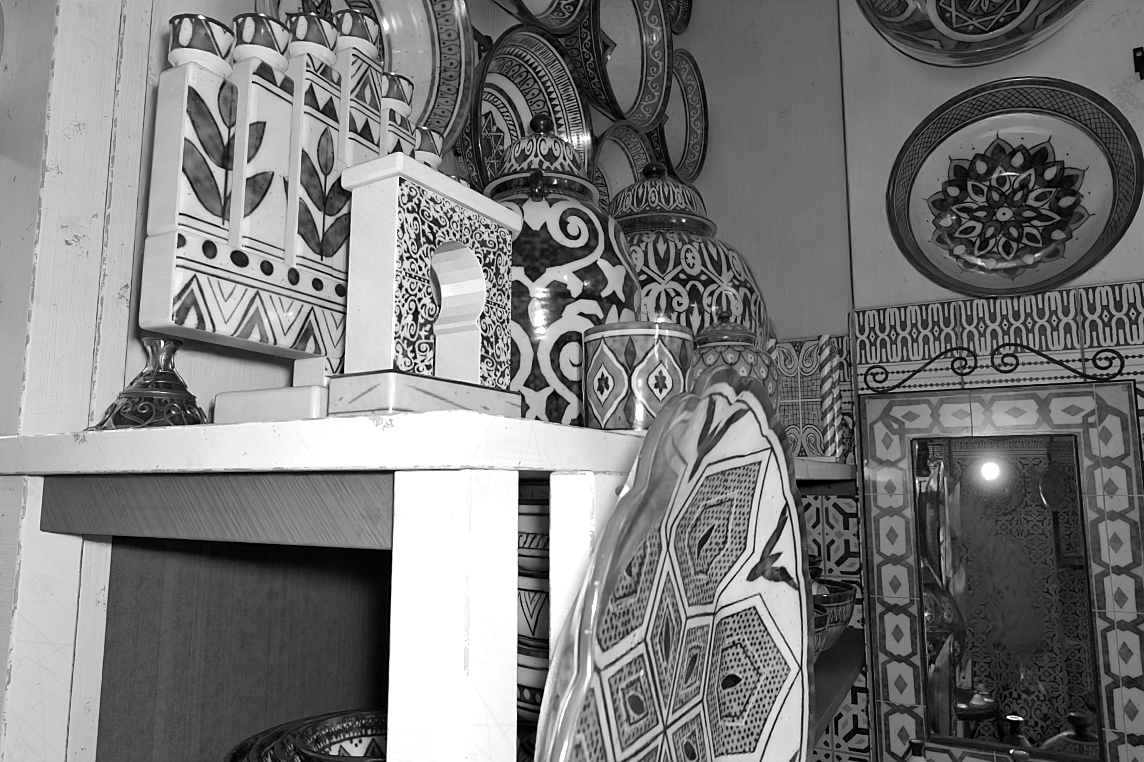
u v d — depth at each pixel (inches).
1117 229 36.65
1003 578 41.07
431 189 17.92
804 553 17.37
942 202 44.13
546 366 27.07
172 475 15.94
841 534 53.48
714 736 15.26
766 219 58.99
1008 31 43.86
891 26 44.54
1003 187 43.13
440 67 31.44
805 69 58.83
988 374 43.06
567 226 27.63
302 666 26.71
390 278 16.87
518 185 29.50
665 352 21.15
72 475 17.73
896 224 40.92
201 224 16.74
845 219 56.09
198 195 16.72
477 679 11.63
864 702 51.57
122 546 21.41
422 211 17.71
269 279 18.33
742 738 16.08
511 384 27.35
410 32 31.03
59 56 20.71
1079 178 40.59
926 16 46.01
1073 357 41.20
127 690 21.29
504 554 12.49
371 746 20.94
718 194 61.15
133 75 22.55
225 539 14.93
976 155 43.19
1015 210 42.76
